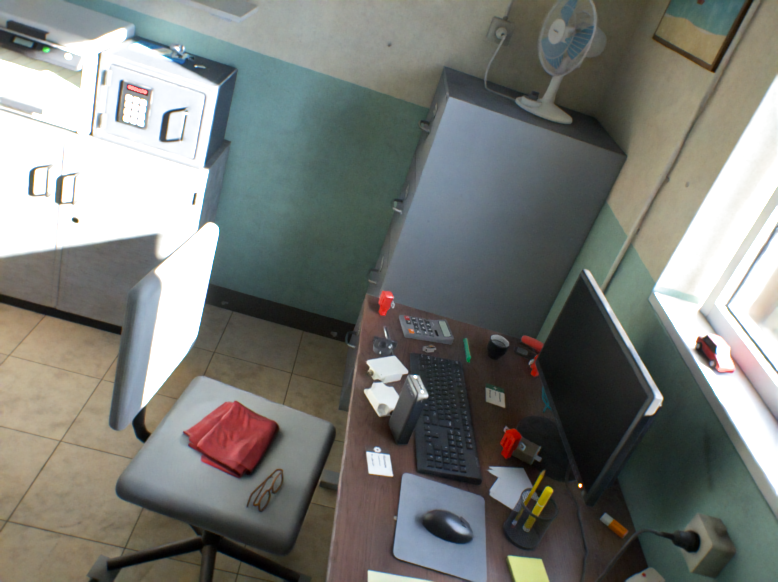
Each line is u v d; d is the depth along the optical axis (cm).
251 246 296.4
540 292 249.7
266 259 299.4
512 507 151.4
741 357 159.6
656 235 190.1
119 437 230.4
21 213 244.9
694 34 199.0
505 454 165.2
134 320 138.8
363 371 176.9
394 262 245.0
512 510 144.9
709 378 149.6
